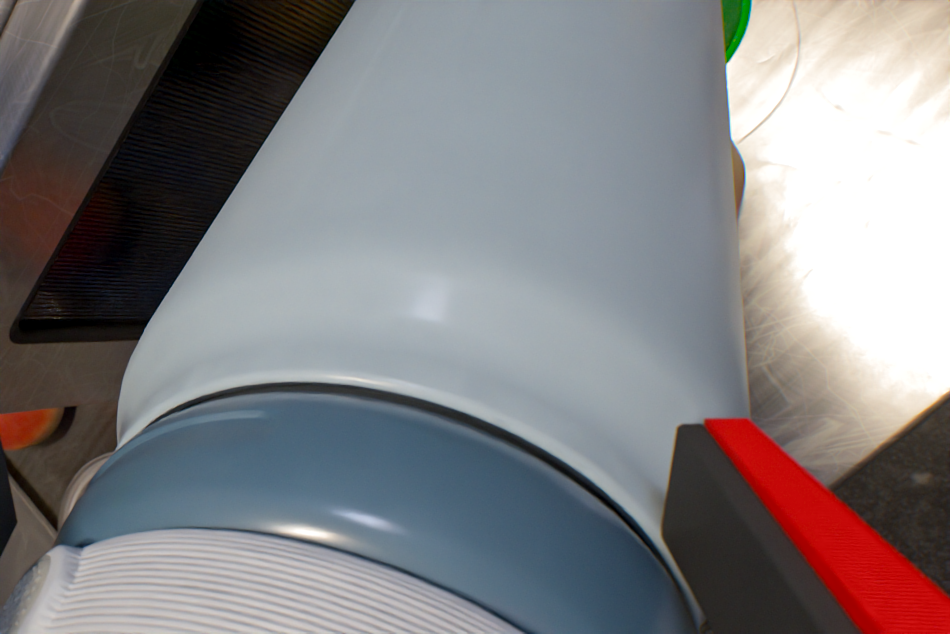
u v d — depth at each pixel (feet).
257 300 0.320
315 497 0.243
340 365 0.283
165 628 0.227
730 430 0.242
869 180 1.274
